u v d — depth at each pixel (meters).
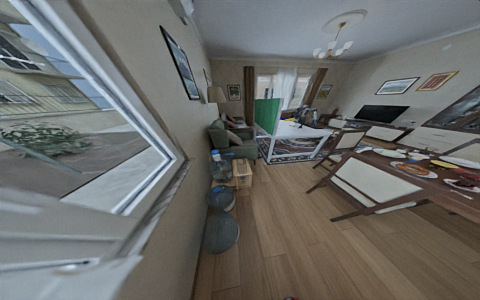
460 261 0.709
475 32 1.693
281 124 2.031
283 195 1.220
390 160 0.828
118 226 0.303
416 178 0.454
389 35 1.945
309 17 1.481
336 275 0.662
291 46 2.285
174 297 0.462
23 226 0.174
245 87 3.323
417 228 0.892
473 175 0.627
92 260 0.268
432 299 0.578
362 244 0.800
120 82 0.368
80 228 0.233
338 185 0.913
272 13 1.401
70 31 0.263
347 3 1.273
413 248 0.774
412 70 2.309
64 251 0.220
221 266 0.706
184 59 0.969
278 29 1.723
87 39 0.293
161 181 0.493
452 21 1.611
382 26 1.695
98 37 0.331
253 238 0.846
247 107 3.711
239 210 1.063
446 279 0.641
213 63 2.806
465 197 0.515
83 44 0.283
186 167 0.709
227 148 1.383
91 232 0.249
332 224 0.931
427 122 2.029
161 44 0.642
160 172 0.526
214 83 3.144
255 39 1.997
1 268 0.166
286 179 1.463
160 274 0.409
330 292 0.605
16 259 0.174
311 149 2.314
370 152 0.884
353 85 3.420
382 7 1.338
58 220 0.207
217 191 0.825
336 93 3.933
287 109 4.144
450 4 1.312
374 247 0.783
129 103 0.394
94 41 0.309
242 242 0.824
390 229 0.888
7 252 0.168
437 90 2.066
